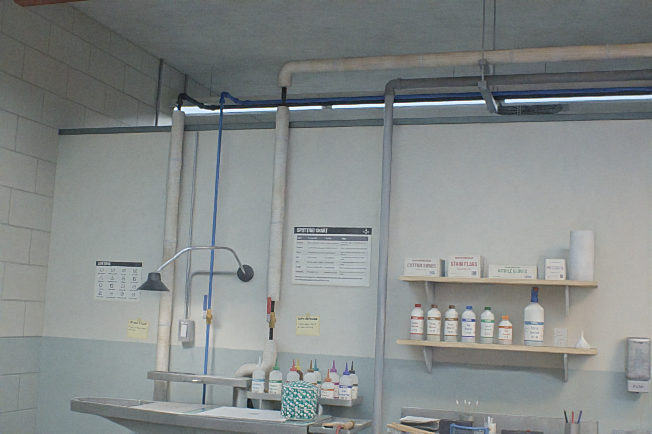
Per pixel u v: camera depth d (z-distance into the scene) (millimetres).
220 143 4400
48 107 4693
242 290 4309
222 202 4410
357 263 4133
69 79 4881
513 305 3877
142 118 5691
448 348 3945
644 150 3784
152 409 3720
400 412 3975
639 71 3757
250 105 4708
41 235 4643
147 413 3701
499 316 3891
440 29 5017
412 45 5342
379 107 5707
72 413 4527
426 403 3943
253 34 5267
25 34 4488
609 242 3781
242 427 3535
